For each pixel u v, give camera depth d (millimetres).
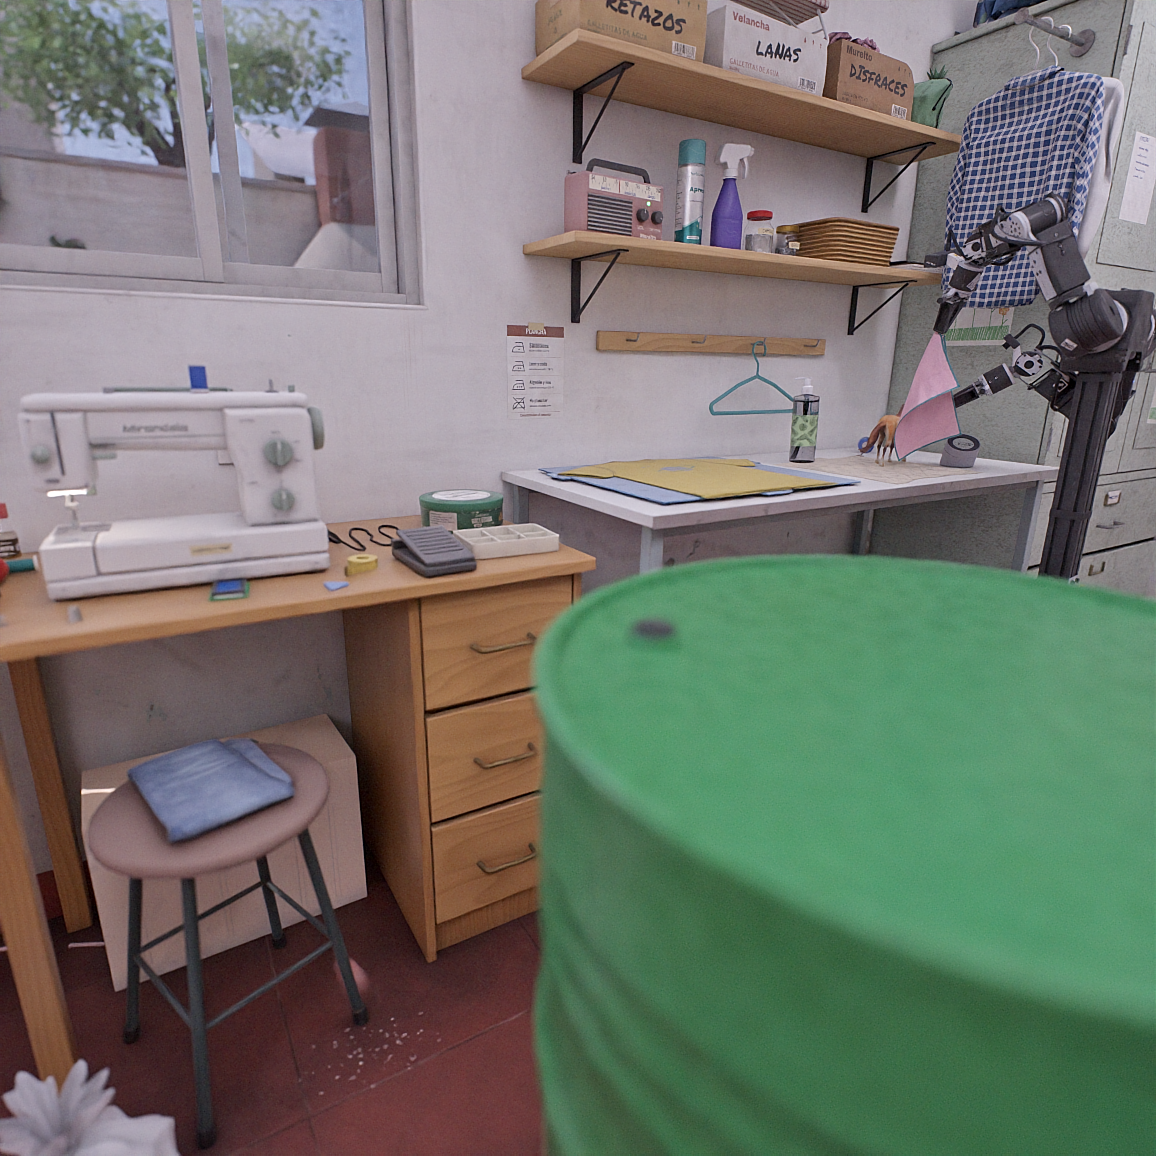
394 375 1547
